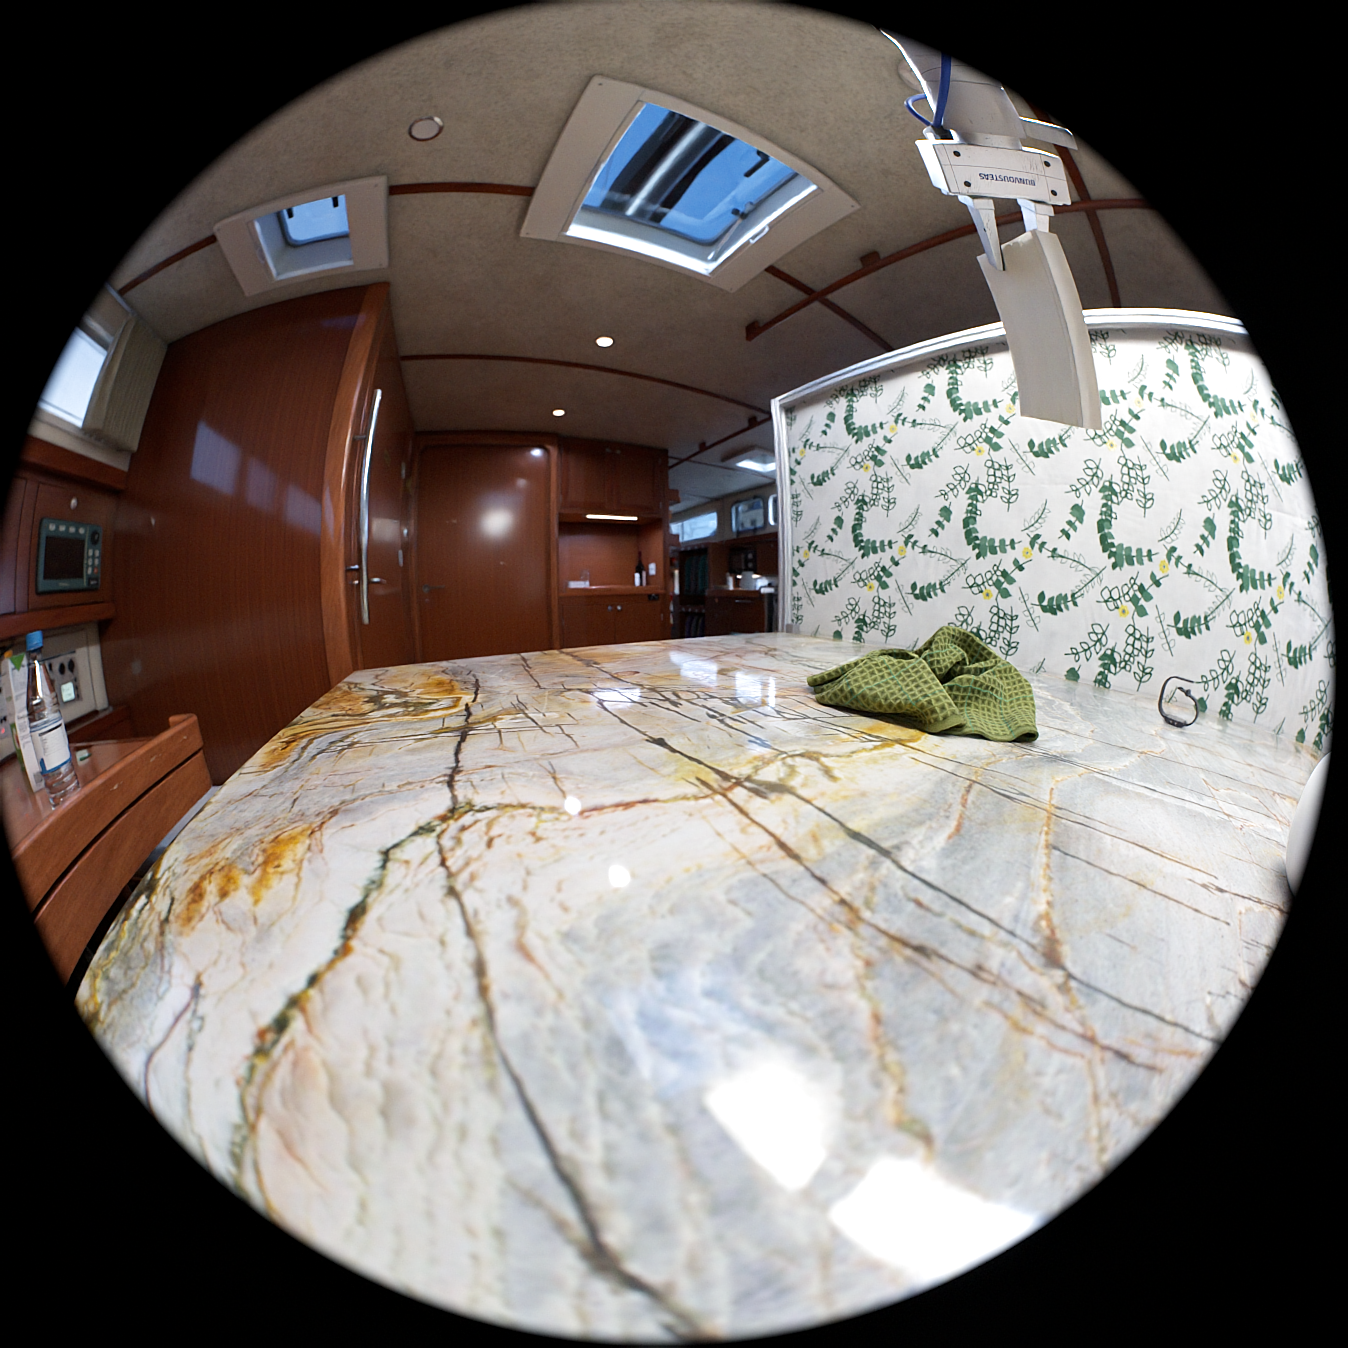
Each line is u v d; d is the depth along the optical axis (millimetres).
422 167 218
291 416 587
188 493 447
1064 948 61
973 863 124
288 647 722
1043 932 73
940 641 353
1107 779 146
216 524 534
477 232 514
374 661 1081
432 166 228
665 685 472
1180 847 56
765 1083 57
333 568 753
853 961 93
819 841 163
